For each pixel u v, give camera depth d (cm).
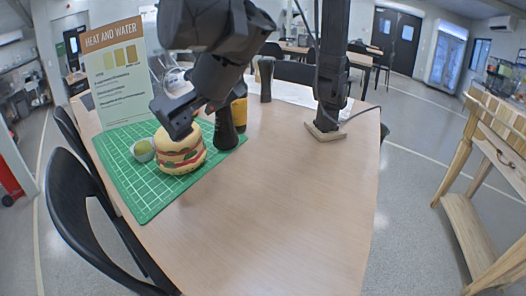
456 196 95.9
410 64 527.0
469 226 72.8
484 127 59.7
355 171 36.0
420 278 70.0
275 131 48.4
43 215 87.2
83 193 38.6
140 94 49.3
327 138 44.6
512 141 37.3
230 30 13.9
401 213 109.4
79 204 33.0
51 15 203.5
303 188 32.7
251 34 15.6
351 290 18.2
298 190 32.3
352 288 18.4
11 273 42.5
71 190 32.1
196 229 25.7
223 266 21.5
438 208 106.7
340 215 27.7
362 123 53.5
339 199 30.4
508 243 59.4
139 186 31.3
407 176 139.7
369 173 35.4
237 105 42.2
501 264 33.2
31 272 50.7
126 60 42.8
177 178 33.7
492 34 208.3
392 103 290.5
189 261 21.6
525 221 64.7
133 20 38.5
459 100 408.3
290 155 40.4
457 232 72.7
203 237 24.7
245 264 21.8
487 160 74.0
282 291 19.0
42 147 168.4
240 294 18.7
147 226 25.1
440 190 99.5
